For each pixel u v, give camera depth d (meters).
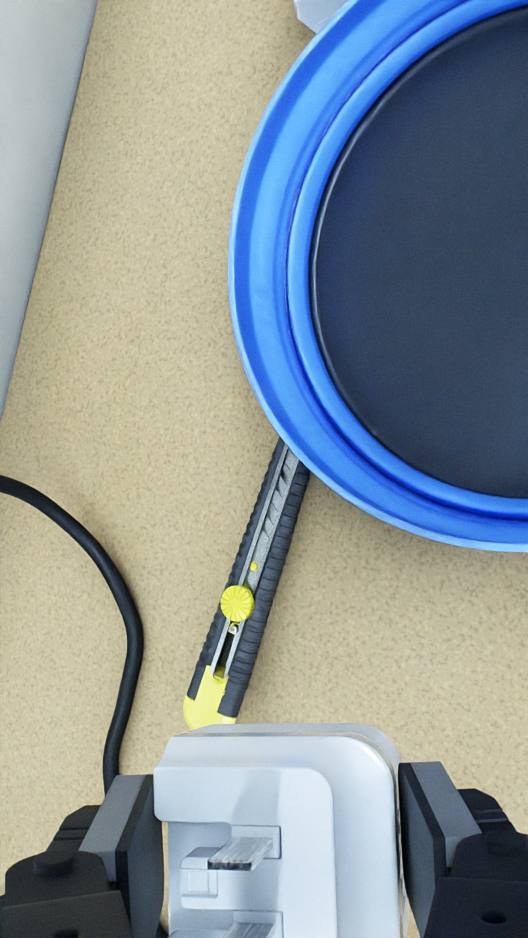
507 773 0.312
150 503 0.386
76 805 0.407
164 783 0.159
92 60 0.401
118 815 0.145
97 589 0.401
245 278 0.331
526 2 0.302
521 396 0.303
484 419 0.310
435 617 0.324
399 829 0.179
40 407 0.417
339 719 0.343
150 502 0.386
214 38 0.370
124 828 0.140
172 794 0.159
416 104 0.324
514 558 0.310
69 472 0.409
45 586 0.416
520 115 0.304
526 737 0.308
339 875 0.154
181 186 0.378
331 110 0.330
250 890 0.154
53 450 0.413
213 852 0.160
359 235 0.334
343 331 0.337
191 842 0.165
